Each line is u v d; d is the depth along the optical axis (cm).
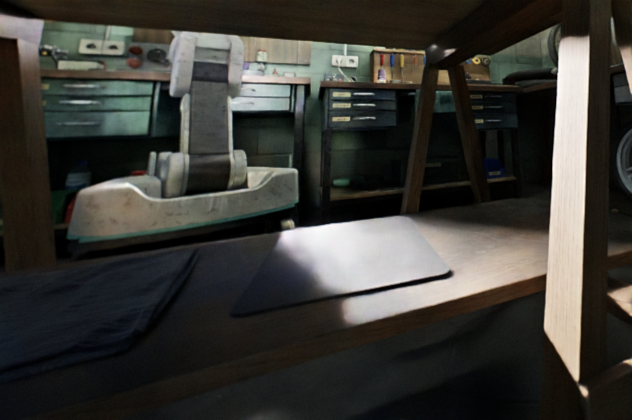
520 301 88.4
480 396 57.0
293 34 81.7
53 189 167.9
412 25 78.5
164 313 34.3
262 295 36.6
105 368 26.1
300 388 60.6
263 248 54.0
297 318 32.2
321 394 59.0
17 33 60.0
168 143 194.6
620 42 44.6
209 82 125.6
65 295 38.2
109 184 98.6
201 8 64.0
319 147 228.8
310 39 86.3
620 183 184.2
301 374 64.2
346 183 208.5
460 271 41.7
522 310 83.9
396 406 55.6
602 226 32.0
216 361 26.4
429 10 69.6
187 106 117.1
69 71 143.8
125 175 184.4
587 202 31.7
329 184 177.1
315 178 224.5
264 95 176.7
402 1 64.4
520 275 39.8
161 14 66.1
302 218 193.7
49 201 59.3
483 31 65.9
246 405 57.2
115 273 42.6
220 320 32.5
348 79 241.1
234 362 26.4
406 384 60.5
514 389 58.2
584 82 35.0
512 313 82.7
